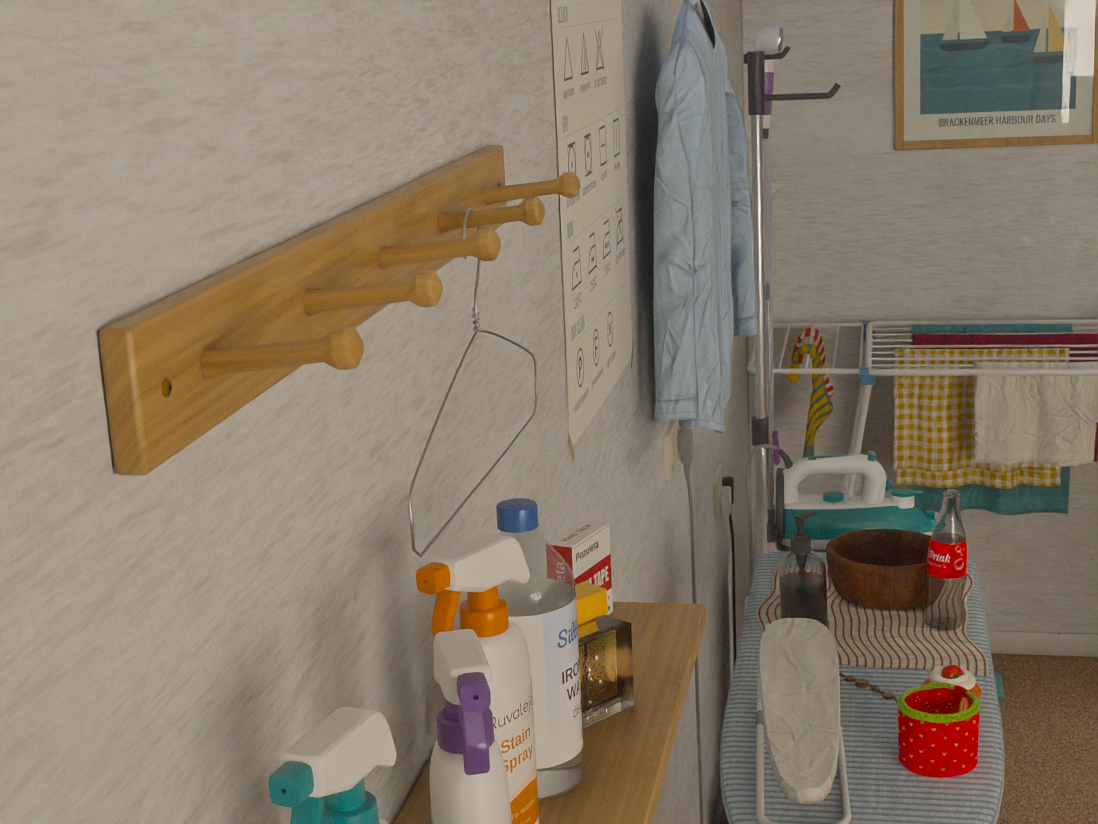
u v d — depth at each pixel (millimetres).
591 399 2034
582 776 1263
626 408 2328
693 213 2327
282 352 817
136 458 764
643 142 2486
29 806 696
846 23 4175
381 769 1188
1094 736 4014
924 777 2014
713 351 2406
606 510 2161
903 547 2652
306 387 1030
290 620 1004
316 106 1047
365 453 1149
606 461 2160
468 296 1434
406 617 1250
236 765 920
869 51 4182
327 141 1068
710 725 3498
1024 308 4273
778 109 4261
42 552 706
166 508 829
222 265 898
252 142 941
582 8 1966
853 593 2532
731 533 3666
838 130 4246
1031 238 4224
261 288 906
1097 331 4253
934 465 3972
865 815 1931
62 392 723
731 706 2235
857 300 4349
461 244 1108
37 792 703
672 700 1387
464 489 1423
